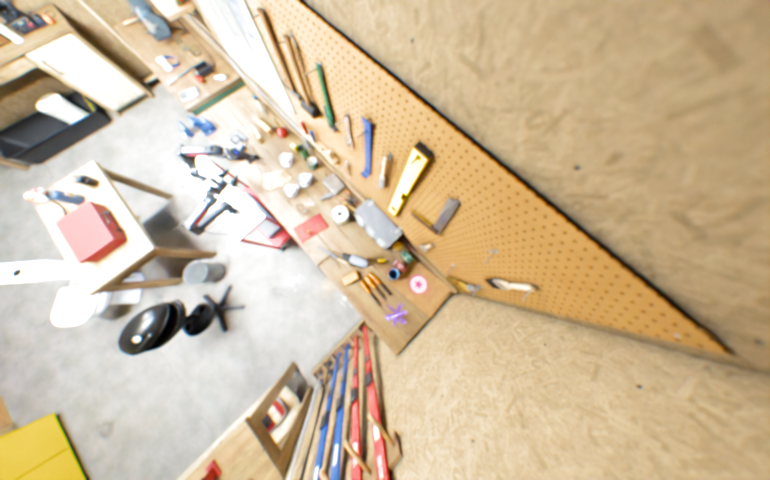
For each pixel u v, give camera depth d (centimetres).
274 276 224.1
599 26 20.9
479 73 32.6
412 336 130.3
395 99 48.4
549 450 43.2
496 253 62.0
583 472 37.5
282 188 155.2
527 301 68.1
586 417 42.9
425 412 76.5
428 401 79.7
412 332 130.9
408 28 36.2
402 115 50.5
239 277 223.1
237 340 207.0
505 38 27.2
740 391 32.1
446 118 43.6
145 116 275.1
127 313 211.4
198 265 207.7
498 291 80.2
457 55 33.2
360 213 128.2
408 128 52.3
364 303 134.9
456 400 70.4
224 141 164.9
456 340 96.6
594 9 20.4
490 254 65.1
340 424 103.6
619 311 41.8
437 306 135.1
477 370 73.7
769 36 15.5
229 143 163.6
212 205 128.9
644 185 26.9
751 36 15.9
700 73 18.6
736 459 28.3
